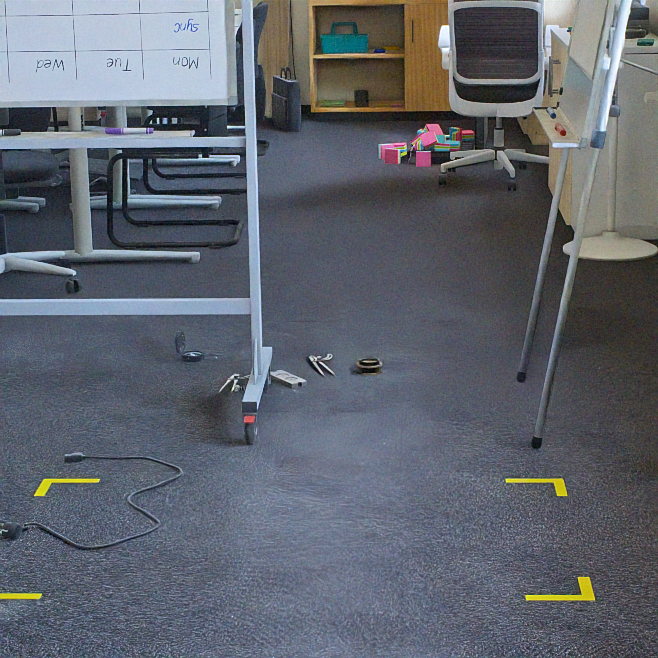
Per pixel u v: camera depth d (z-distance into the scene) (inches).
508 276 248.26
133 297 239.39
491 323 222.31
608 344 211.45
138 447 175.85
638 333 216.29
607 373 199.17
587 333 216.68
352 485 163.79
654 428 179.15
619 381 195.95
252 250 180.33
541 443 173.14
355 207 302.25
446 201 306.47
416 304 232.84
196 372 202.37
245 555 147.24
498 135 325.31
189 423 183.36
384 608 136.09
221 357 208.55
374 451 173.41
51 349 213.36
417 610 135.62
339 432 179.55
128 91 176.97
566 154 188.50
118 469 169.35
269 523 154.47
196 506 158.97
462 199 308.11
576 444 174.52
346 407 187.99
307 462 170.47
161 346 213.93
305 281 247.27
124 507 159.02
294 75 418.55
